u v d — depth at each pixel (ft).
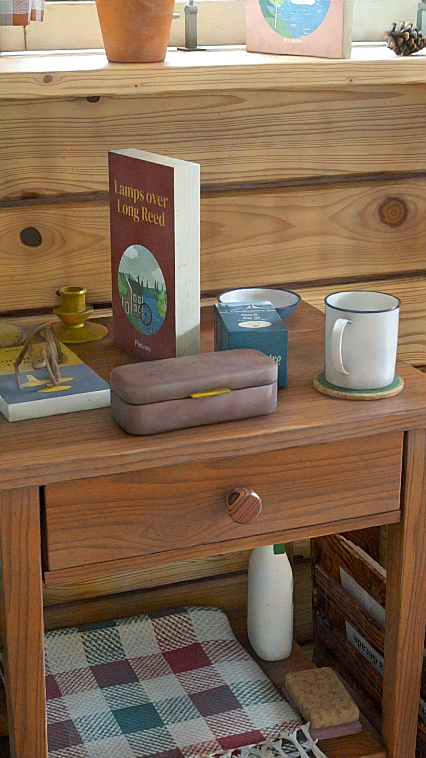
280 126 5.044
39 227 4.811
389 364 4.030
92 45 4.824
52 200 4.852
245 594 5.737
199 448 3.668
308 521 3.979
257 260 5.202
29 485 3.505
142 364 3.802
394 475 4.046
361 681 5.264
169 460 3.644
